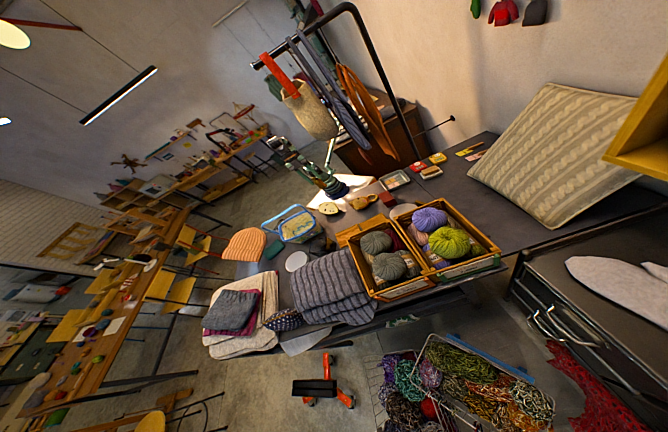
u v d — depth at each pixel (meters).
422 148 1.637
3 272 4.941
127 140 3.571
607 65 0.455
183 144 3.820
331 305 0.654
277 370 1.600
